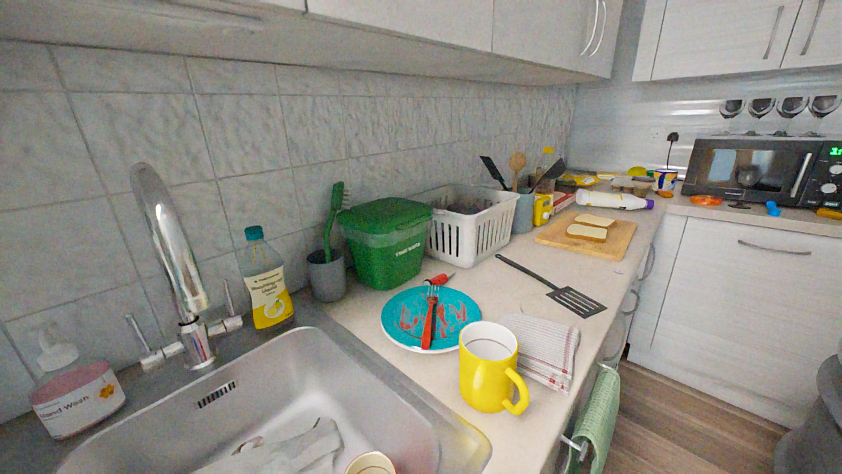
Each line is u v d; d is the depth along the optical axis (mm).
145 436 450
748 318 1205
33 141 402
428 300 643
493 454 369
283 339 589
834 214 1026
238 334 592
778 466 646
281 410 603
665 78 1383
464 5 509
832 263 1021
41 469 372
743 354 1245
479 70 829
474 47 552
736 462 1145
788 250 1082
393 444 483
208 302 334
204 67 518
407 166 930
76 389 400
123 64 447
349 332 584
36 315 435
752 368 1238
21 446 400
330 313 649
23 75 385
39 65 393
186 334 487
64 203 433
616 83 1763
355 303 680
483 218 776
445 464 359
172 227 305
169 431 471
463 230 761
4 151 386
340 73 704
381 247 659
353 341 560
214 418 517
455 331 559
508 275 769
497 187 976
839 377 553
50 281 438
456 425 402
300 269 732
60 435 400
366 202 841
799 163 1102
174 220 308
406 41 468
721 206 1208
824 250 1026
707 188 1289
